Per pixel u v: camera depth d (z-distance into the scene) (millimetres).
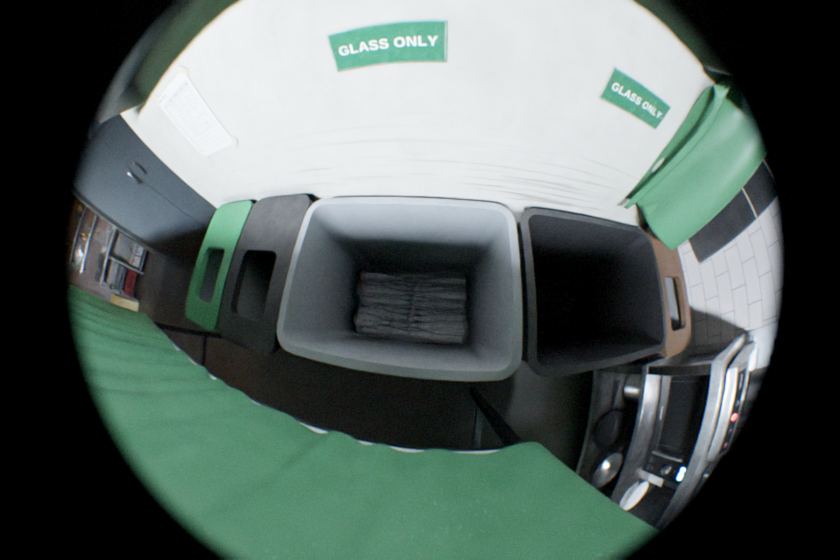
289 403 918
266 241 548
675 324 440
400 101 336
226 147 388
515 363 399
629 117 234
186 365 306
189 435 102
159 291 1202
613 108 236
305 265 545
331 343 579
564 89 248
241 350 1026
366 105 344
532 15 138
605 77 186
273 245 541
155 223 731
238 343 436
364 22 179
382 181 578
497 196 596
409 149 459
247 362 998
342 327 776
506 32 181
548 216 526
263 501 80
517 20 155
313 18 153
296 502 107
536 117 326
